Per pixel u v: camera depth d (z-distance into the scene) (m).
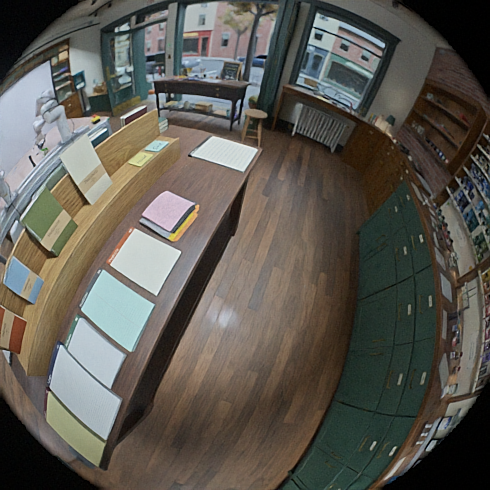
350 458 0.261
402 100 1.344
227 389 0.917
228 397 0.885
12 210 0.467
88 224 0.417
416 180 1.080
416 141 1.346
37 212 0.251
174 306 0.455
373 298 1.060
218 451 0.611
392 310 0.809
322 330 1.200
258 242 1.523
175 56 2.065
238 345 1.091
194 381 0.917
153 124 0.598
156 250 0.508
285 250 1.520
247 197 1.766
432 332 0.420
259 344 1.110
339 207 1.922
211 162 0.756
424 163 1.214
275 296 1.305
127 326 0.378
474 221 0.445
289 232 1.622
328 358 1.082
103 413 0.215
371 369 0.712
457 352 0.236
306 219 1.735
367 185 2.176
